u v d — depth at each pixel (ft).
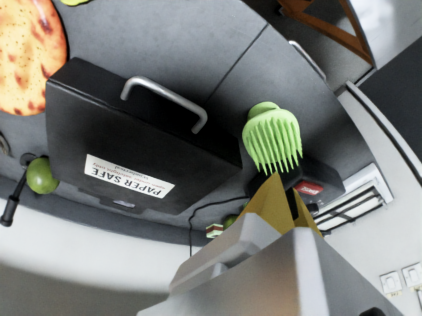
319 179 0.942
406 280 1.520
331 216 1.760
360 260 2.248
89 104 0.475
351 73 3.194
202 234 2.120
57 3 0.354
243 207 1.644
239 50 0.580
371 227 2.288
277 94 0.733
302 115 0.827
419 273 1.407
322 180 0.957
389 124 2.401
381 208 2.237
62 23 0.410
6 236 0.930
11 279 0.807
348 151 1.070
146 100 0.627
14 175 1.072
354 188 1.366
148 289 1.469
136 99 0.596
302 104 0.775
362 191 1.317
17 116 0.660
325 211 1.591
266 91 0.722
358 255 2.309
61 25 0.401
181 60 0.600
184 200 0.998
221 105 0.773
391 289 1.644
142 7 0.434
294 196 0.337
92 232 1.456
